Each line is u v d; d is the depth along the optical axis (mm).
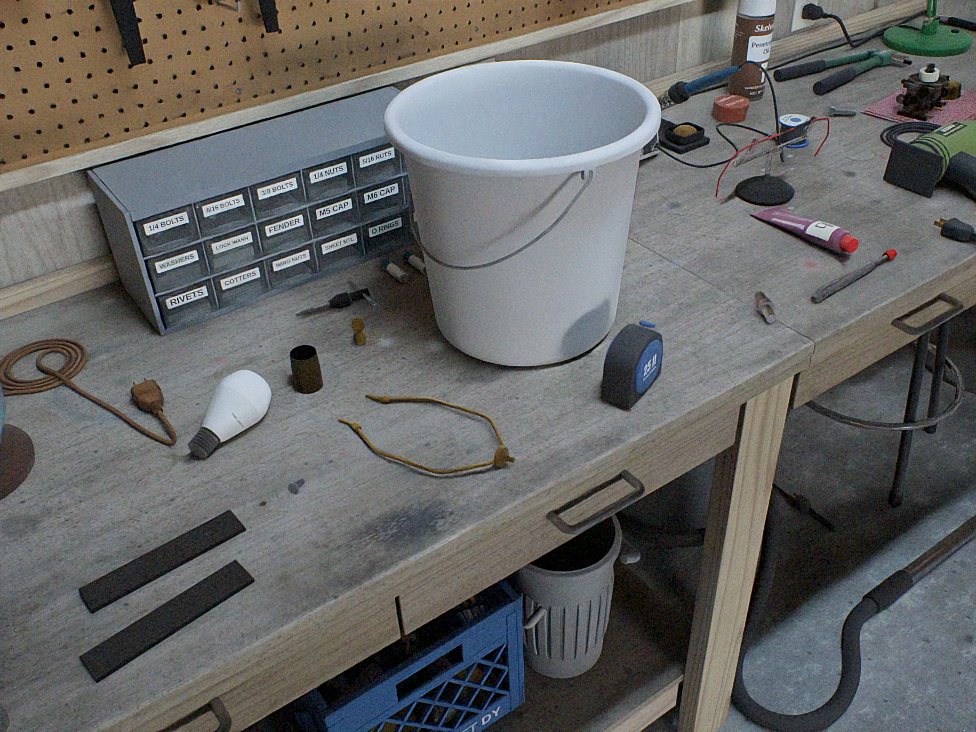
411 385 1080
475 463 970
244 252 1199
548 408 1036
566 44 1577
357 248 1317
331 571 861
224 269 1190
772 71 1838
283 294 1250
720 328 1146
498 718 1519
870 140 1564
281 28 1253
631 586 1744
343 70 1336
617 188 978
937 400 2249
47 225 1223
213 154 1202
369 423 1028
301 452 995
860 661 1777
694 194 1433
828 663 1802
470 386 1074
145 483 966
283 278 1255
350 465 975
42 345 1171
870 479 2195
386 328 1175
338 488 948
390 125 984
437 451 987
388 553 876
